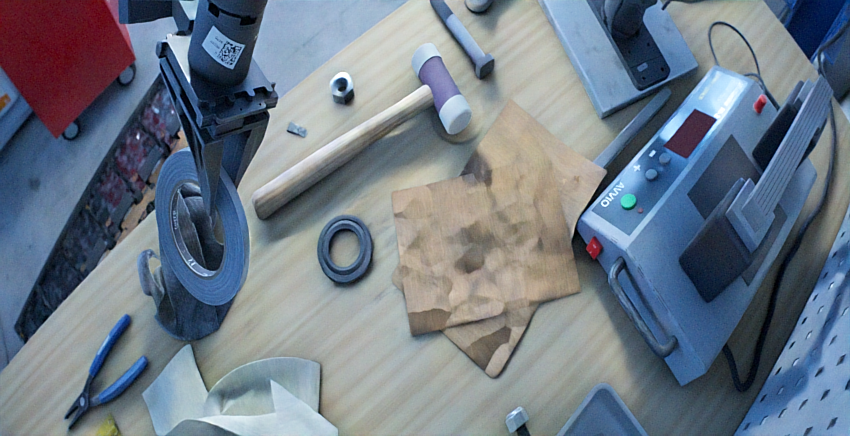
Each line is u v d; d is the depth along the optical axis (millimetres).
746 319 604
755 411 487
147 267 567
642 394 579
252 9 368
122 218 1474
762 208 415
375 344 609
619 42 724
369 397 588
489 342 606
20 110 1688
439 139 702
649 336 539
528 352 603
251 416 559
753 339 594
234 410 569
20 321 1340
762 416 458
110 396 569
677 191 583
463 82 733
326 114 718
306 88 734
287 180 656
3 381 574
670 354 535
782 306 607
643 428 565
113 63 1656
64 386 580
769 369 578
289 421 554
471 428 574
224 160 451
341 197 675
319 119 716
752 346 591
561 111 715
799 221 651
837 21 796
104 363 595
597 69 719
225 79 393
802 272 622
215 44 372
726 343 563
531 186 673
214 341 609
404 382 594
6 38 1215
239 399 574
